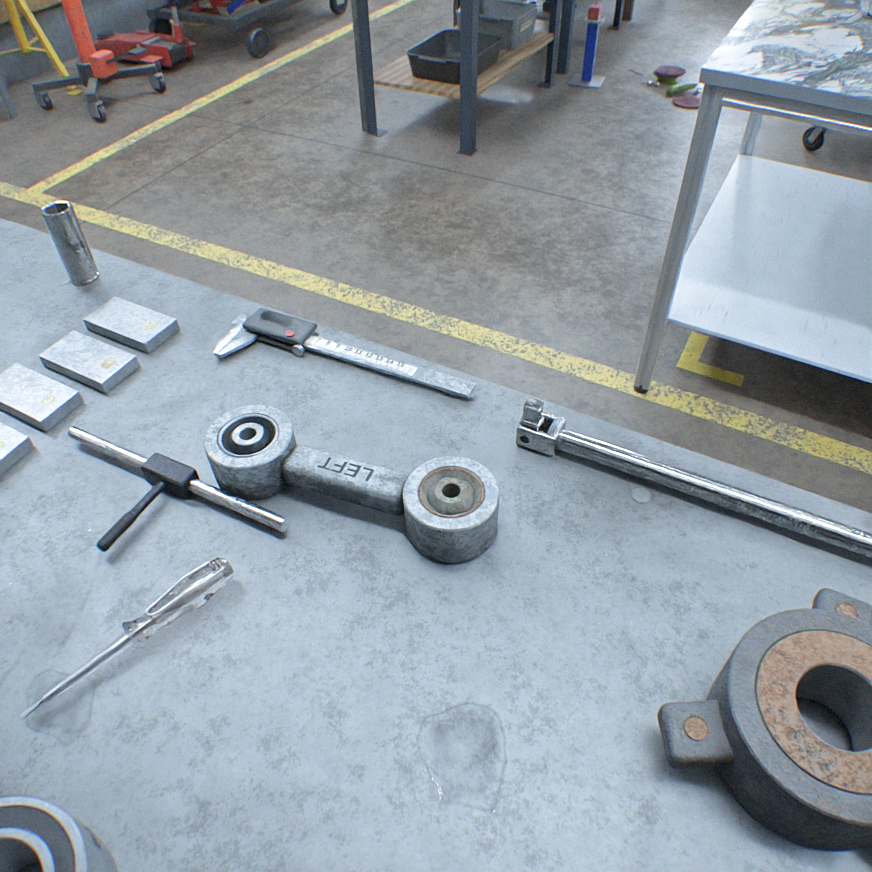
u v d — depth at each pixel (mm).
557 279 2258
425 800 354
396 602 435
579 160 2858
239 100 3392
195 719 385
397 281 2263
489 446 526
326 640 418
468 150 2884
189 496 494
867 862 327
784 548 457
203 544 468
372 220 2539
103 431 543
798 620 369
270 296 2219
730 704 340
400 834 343
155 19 3973
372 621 426
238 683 400
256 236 2478
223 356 597
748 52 1344
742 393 1874
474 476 457
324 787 360
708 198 2627
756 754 321
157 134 3133
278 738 378
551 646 413
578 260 2334
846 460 1701
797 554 454
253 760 369
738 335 1678
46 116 3341
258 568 454
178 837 343
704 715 352
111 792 358
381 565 454
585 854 335
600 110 3226
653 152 2907
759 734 328
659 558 454
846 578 440
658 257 2342
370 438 533
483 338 2051
